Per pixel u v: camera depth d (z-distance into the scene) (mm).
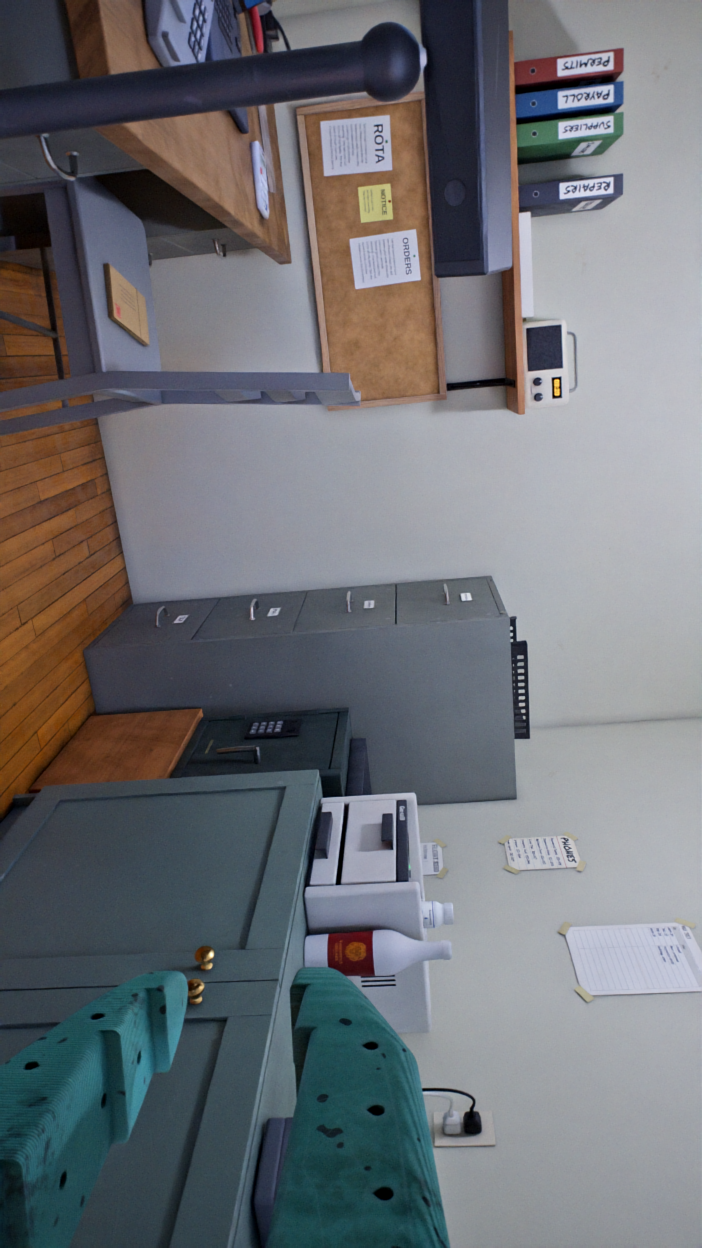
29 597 2146
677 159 2385
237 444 2724
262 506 2787
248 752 2181
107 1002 96
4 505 2051
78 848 1711
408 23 2314
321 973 103
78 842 1734
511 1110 1520
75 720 2369
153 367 1918
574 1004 1745
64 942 1427
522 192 2209
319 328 2570
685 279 2487
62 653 2318
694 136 2364
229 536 2828
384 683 2436
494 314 2549
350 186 2442
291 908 1443
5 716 1976
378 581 2850
